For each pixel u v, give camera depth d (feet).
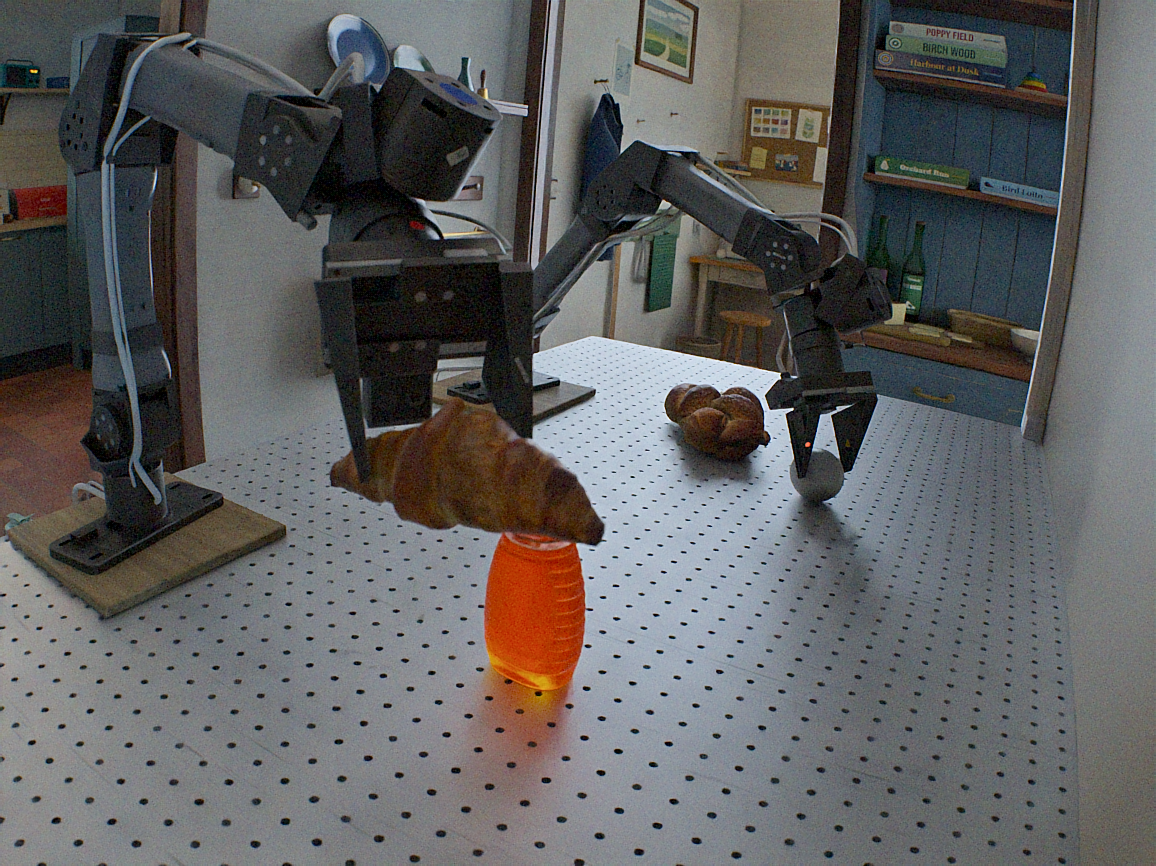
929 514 3.073
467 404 3.826
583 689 1.892
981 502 3.238
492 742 1.665
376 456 1.305
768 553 2.661
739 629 2.186
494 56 8.981
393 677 1.849
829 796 1.551
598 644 2.070
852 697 1.897
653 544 2.658
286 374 7.474
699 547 2.661
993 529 2.971
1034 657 2.075
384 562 2.381
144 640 1.832
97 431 2.083
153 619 1.926
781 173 15.835
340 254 1.321
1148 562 1.516
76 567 2.023
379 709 1.728
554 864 1.346
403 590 2.239
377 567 2.348
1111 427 2.277
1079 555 2.368
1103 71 3.205
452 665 1.923
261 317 7.032
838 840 1.424
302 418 7.795
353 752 1.579
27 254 12.435
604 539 2.665
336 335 1.260
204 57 5.679
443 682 1.853
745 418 3.517
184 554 2.201
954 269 7.335
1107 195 2.940
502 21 8.918
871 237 7.677
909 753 1.685
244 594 2.113
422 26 7.800
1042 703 1.856
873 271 2.858
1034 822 1.433
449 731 1.685
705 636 2.142
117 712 1.555
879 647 2.125
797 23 14.799
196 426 6.583
